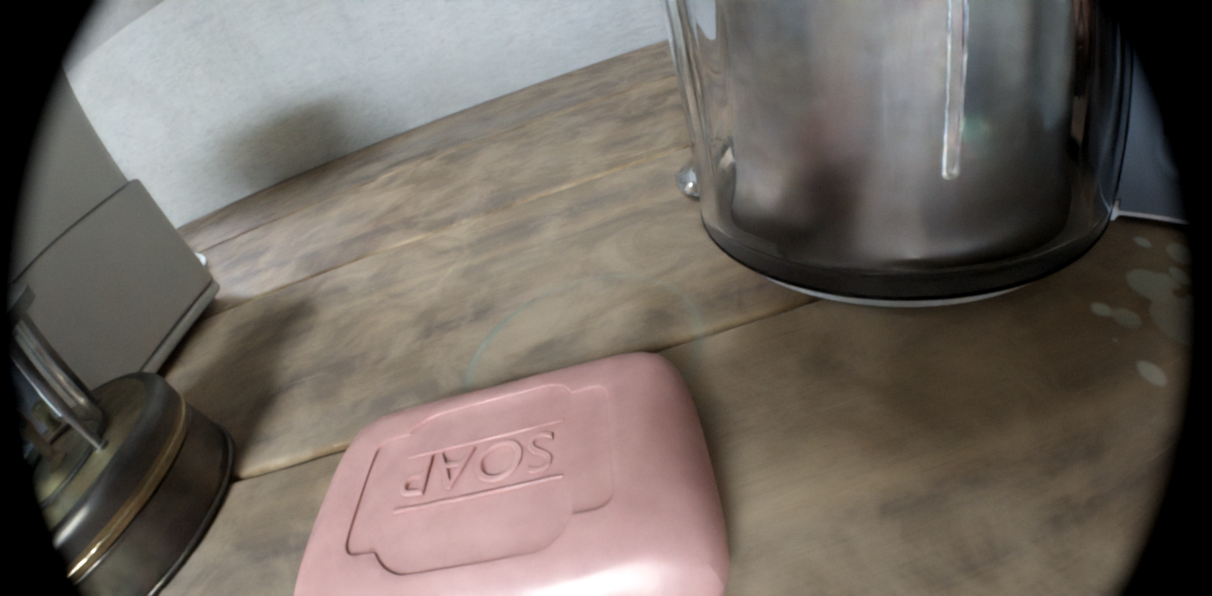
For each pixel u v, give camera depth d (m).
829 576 0.095
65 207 0.210
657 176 0.258
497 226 0.267
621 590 0.083
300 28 0.462
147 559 0.134
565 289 0.201
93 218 0.227
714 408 0.135
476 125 0.452
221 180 0.532
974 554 0.089
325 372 0.205
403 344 0.204
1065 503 0.089
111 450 0.137
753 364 0.143
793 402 0.130
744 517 0.110
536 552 0.088
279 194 0.488
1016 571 0.084
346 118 0.518
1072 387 0.107
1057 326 0.121
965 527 0.093
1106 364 0.108
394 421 0.128
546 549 0.088
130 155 0.497
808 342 0.144
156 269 0.263
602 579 0.083
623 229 0.225
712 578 0.084
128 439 0.139
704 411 0.136
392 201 0.353
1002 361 0.119
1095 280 0.128
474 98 0.527
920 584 0.089
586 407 0.111
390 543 0.098
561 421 0.109
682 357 0.154
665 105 0.344
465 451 0.111
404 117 0.527
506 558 0.089
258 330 0.256
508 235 0.255
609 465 0.097
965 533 0.093
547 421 0.111
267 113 0.502
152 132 0.489
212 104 0.486
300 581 0.099
